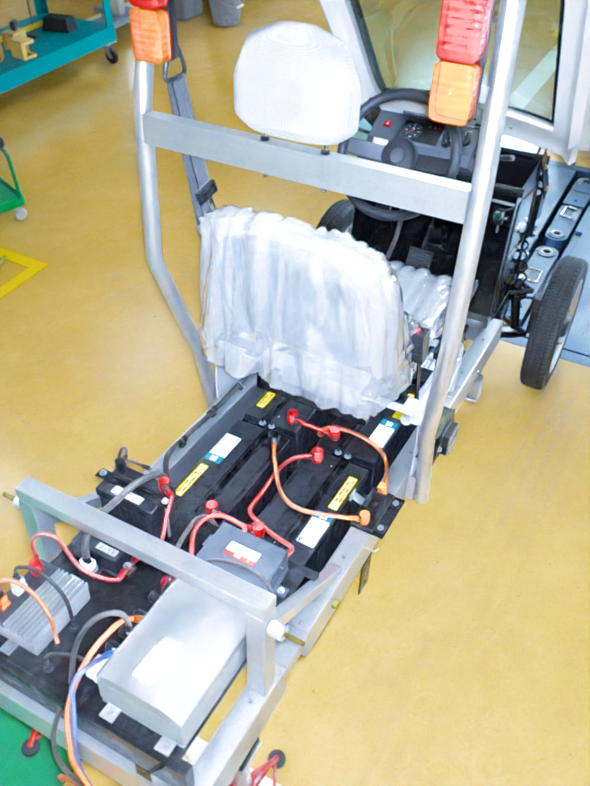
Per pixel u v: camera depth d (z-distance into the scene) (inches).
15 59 182.31
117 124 176.63
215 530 65.90
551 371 106.66
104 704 53.30
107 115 180.49
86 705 53.21
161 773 51.52
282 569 60.00
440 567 86.24
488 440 100.87
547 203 147.64
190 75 199.22
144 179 64.81
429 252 100.98
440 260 105.59
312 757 70.89
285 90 52.09
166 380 110.22
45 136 172.07
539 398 106.82
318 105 51.73
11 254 135.41
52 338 117.67
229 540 61.72
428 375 88.92
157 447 100.38
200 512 71.32
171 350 115.28
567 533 89.60
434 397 64.21
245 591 51.49
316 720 73.45
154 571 62.27
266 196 150.63
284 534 69.73
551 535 89.40
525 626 80.70
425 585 84.51
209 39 220.10
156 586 61.13
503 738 72.05
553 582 84.67
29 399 107.45
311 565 69.31
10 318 121.55
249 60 52.70
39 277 130.11
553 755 70.87
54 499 57.53
